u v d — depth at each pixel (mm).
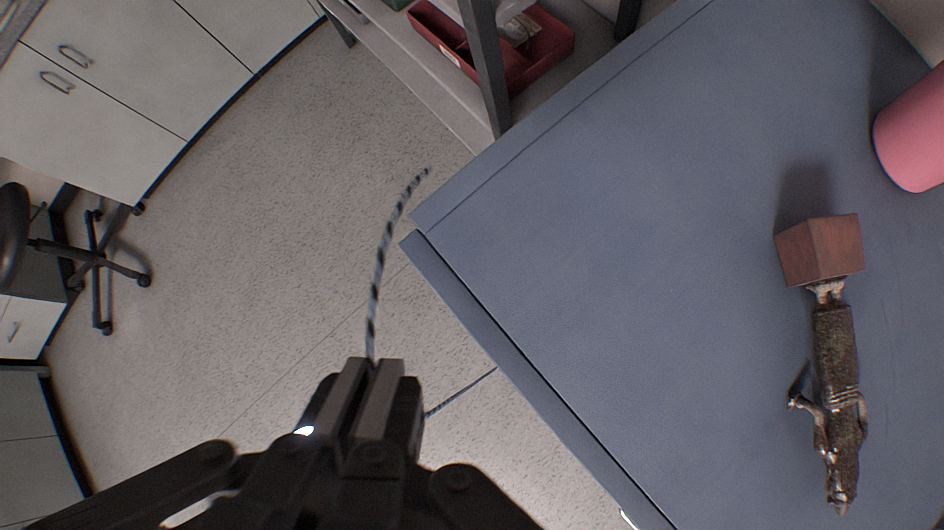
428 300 1183
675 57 265
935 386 194
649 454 225
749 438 217
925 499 178
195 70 1112
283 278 1261
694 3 270
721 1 268
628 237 249
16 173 1169
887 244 220
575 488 1038
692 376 229
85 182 1051
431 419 1125
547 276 252
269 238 1293
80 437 1302
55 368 1386
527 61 622
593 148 261
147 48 922
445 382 1137
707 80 259
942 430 186
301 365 1204
